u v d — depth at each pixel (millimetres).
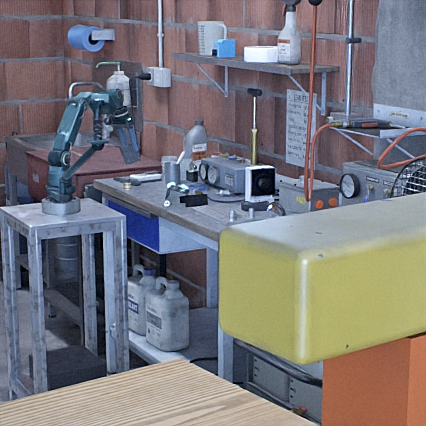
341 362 249
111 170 4597
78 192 4549
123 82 5401
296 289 207
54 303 5050
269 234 217
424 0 3359
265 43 4287
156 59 5215
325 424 257
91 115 6076
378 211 239
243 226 224
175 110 5095
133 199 4130
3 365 4783
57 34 6318
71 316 4852
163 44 5125
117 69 5637
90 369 4061
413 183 2690
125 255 3952
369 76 3697
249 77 4434
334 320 212
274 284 212
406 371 231
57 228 3800
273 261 211
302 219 231
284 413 2282
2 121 6272
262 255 213
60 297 5146
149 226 4113
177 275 5307
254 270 216
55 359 4139
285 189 3853
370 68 3686
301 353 209
